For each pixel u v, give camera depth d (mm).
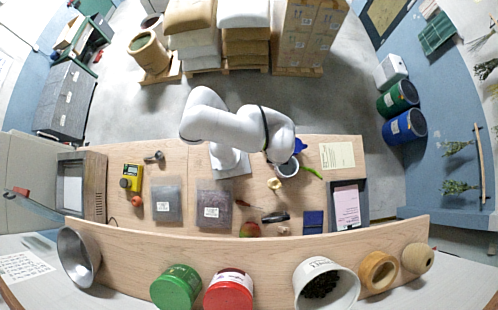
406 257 324
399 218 1639
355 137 911
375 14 1655
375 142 1780
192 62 1737
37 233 554
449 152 940
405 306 248
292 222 864
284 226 863
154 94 1967
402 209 1551
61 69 1370
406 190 1666
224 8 1131
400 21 1246
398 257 354
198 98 442
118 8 2403
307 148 913
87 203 744
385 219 1648
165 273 320
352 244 370
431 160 1267
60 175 781
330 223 815
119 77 2051
